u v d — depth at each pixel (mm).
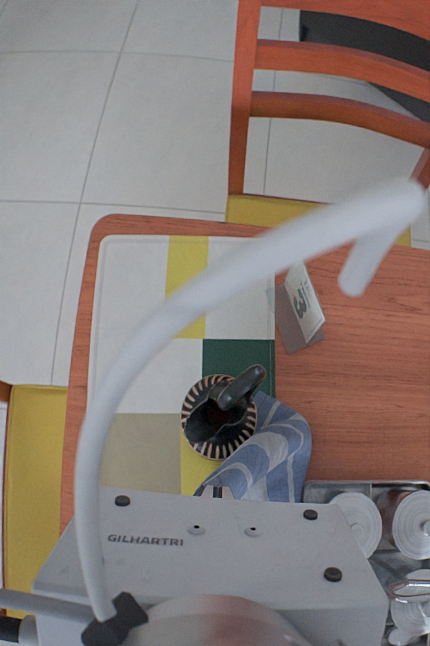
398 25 554
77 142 1205
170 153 1280
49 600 87
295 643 95
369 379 519
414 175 827
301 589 123
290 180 1369
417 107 1457
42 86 1201
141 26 1335
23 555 613
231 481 251
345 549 150
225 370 477
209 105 1345
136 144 1256
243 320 492
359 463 498
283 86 1431
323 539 154
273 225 834
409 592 404
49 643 98
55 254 1134
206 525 149
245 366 483
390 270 553
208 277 55
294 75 1452
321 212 51
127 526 136
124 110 1264
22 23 1214
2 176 1120
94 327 446
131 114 1268
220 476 247
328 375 507
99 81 1258
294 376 497
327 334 516
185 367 466
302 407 493
